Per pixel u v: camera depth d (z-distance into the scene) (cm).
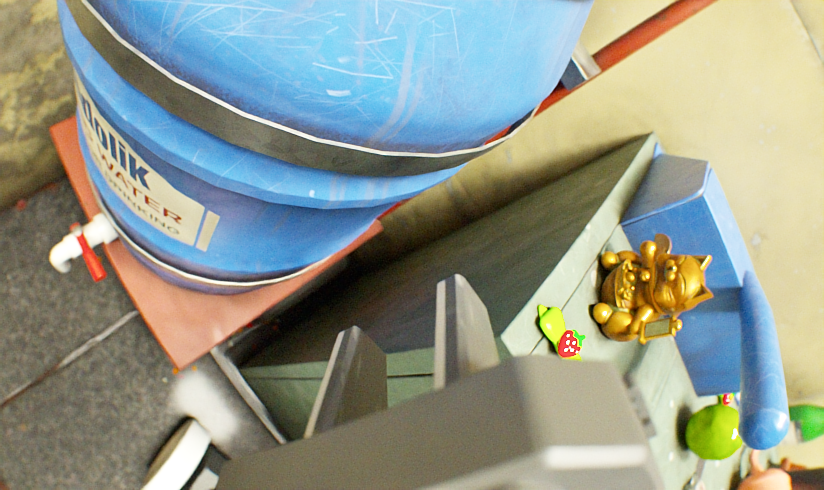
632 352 31.3
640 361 31.7
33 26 41.6
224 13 14.2
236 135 19.1
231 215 29.5
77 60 19.1
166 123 20.4
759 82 37.6
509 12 17.4
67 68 54.9
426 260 70.3
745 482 36.6
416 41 16.7
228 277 46.2
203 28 14.5
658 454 30.1
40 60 48.3
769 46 34.8
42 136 63.8
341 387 12.7
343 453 8.3
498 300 30.0
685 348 35.7
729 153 44.2
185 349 55.0
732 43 37.8
